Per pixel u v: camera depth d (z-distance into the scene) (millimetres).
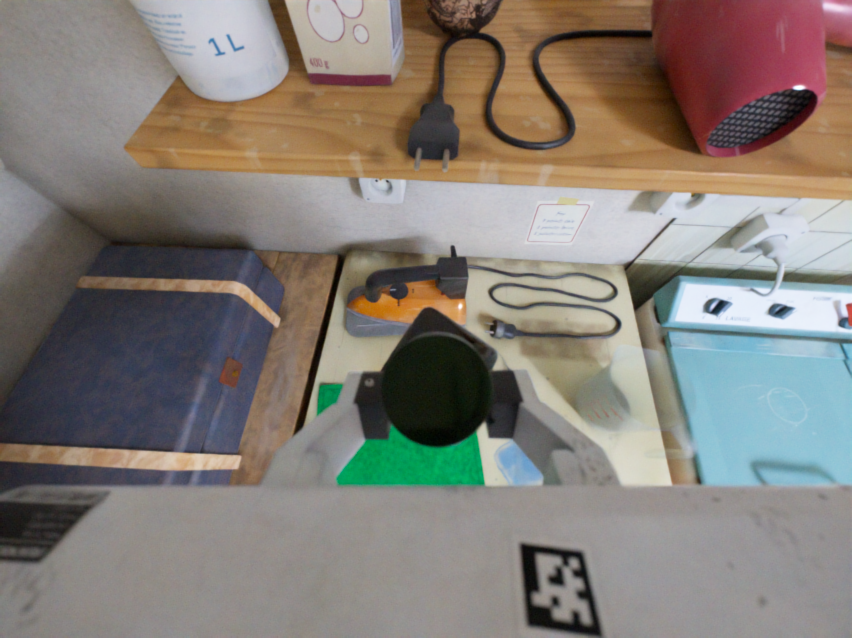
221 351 503
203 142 228
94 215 702
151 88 437
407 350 83
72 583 50
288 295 705
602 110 237
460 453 536
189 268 558
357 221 648
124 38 385
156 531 56
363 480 520
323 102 247
